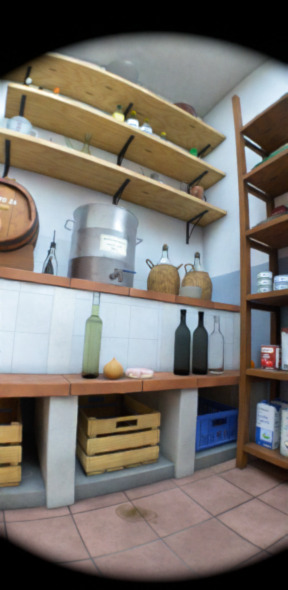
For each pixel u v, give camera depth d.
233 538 0.588
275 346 1.005
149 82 1.711
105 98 1.438
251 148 1.311
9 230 0.834
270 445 0.961
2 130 0.974
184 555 0.526
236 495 0.812
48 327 0.901
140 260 1.567
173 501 0.777
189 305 1.252
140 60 1.515
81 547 0.532
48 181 1.320
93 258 1.065
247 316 1.103
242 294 1.130
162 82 1.706
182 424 0.957
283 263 1.256
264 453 0.922
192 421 0.983
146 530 0.626
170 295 1.183
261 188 1.252
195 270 1.490
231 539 0.584
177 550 0.547
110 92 1.392
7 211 0.835
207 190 1.887
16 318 0.848
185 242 1.784
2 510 0.623
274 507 0.726
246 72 1.538
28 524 0.587
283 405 1.042
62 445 0.725
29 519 0.612
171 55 1.463
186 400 0.978
